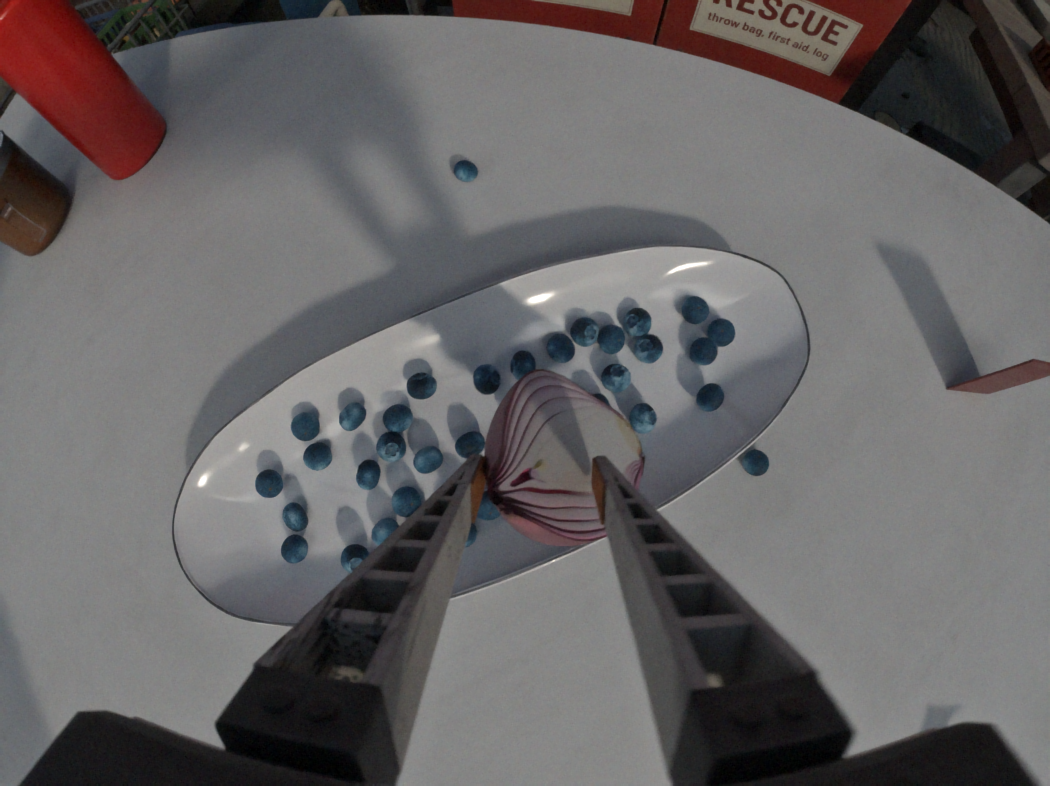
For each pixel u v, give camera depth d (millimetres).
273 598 228
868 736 239
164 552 252
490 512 239
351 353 247
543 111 316
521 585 258
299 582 236
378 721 53
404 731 63
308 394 248
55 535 248
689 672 59
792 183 312
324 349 280
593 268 260
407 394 262
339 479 254
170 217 297
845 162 320
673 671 64
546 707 245
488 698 245
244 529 244
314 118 314
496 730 241
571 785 235
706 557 263
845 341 290
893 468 275
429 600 86
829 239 304
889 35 660
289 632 64
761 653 66
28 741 205
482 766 236
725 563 262
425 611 83
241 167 305
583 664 250
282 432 250
